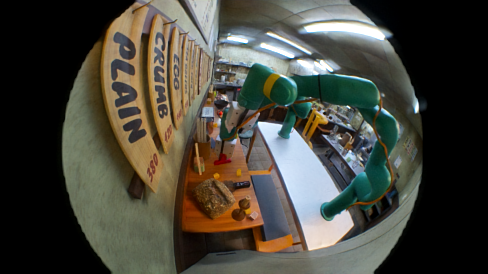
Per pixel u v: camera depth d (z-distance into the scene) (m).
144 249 0.078
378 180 0.153
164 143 0.206
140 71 0.102
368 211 1.032
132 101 0.086
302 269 0.088
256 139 2.527
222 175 0.558
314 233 0.346
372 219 0.795
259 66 0.228
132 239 0.064
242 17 0.895
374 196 0.158
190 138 0.579
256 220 0.405
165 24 0.071
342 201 0.334
